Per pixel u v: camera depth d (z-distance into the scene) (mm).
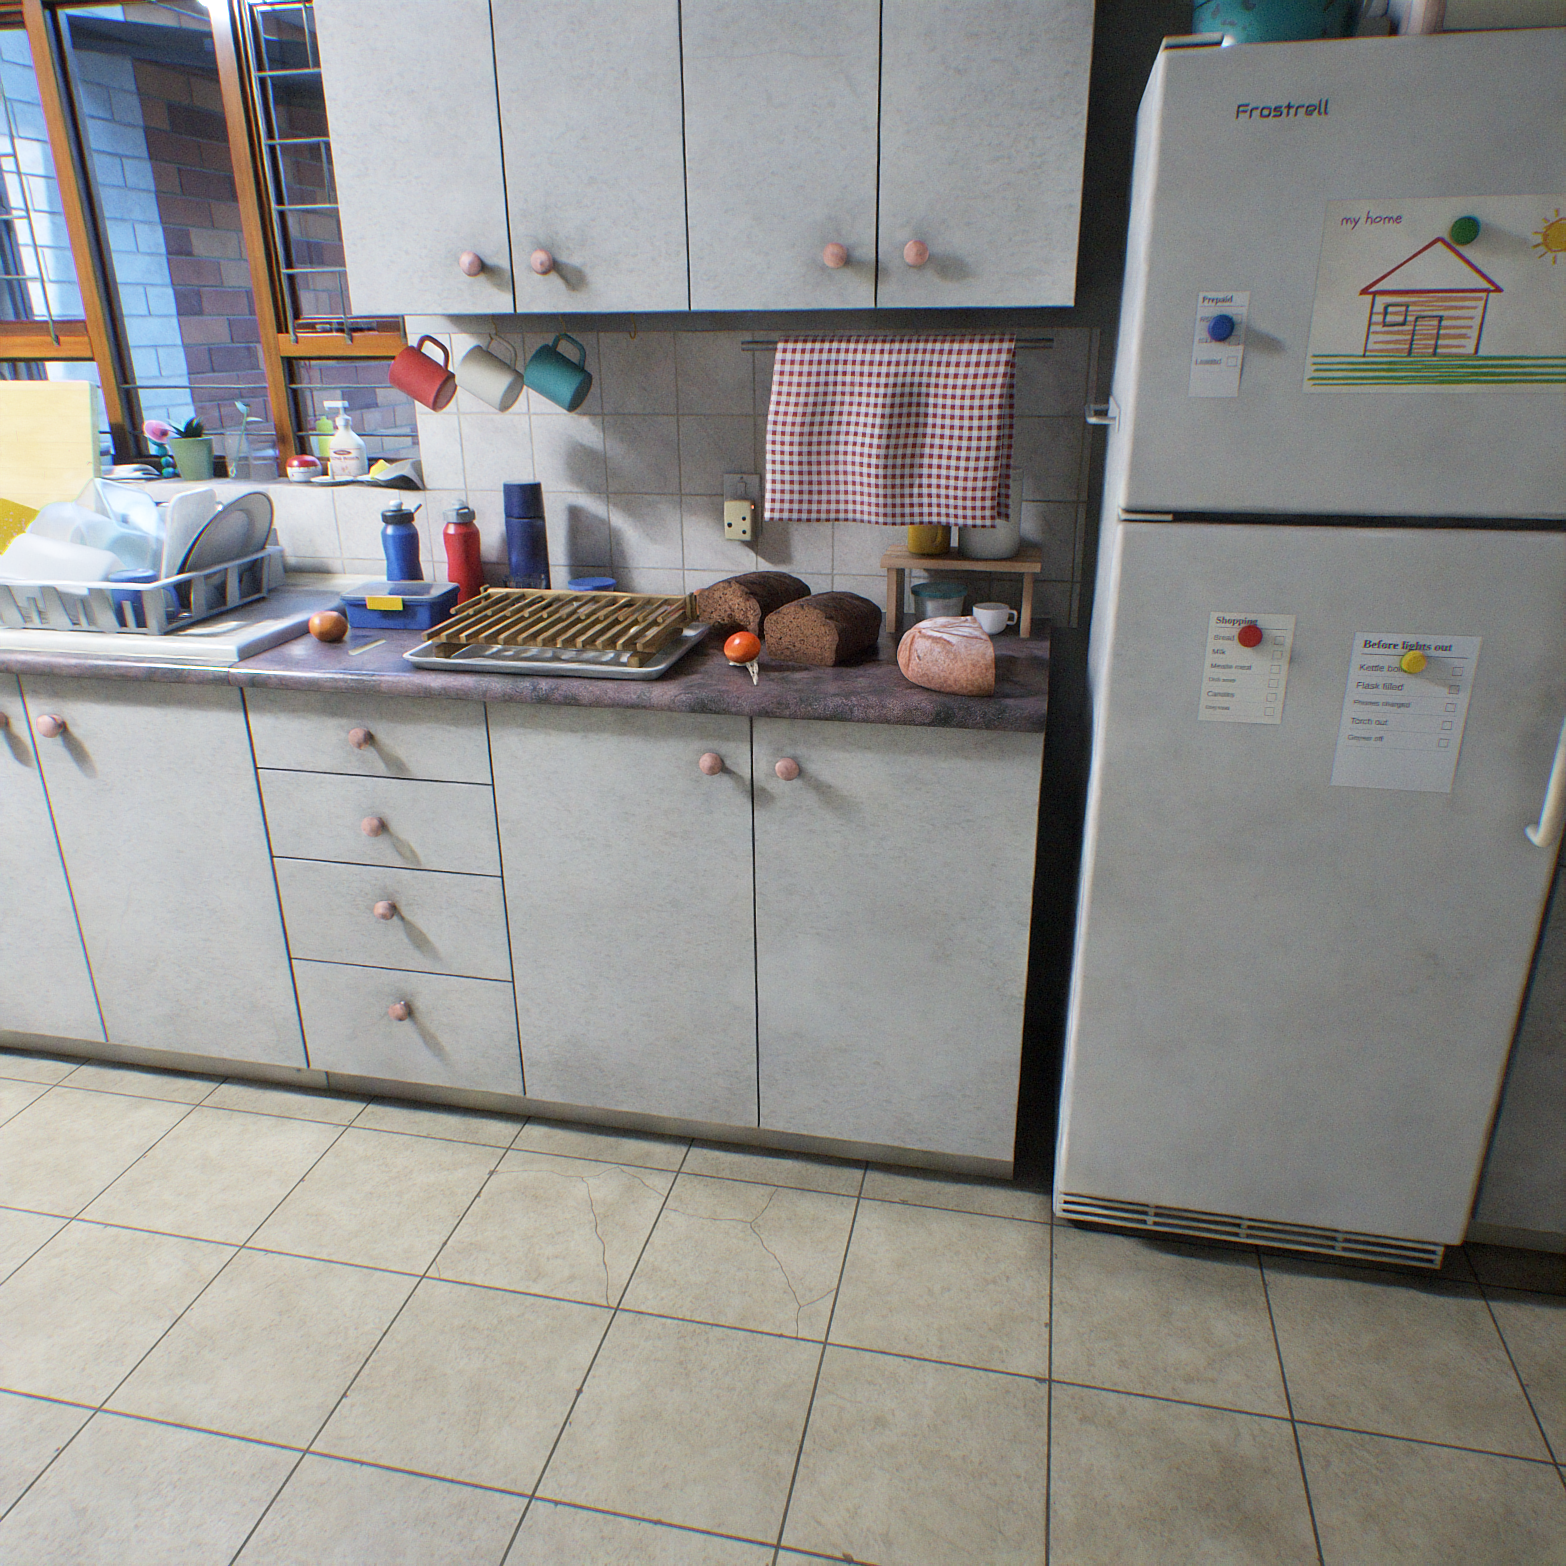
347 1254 1999
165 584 2109
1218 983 1754
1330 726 1591
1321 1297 1888
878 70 1757
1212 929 1726
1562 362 1389
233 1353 1809
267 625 2236
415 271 2008
